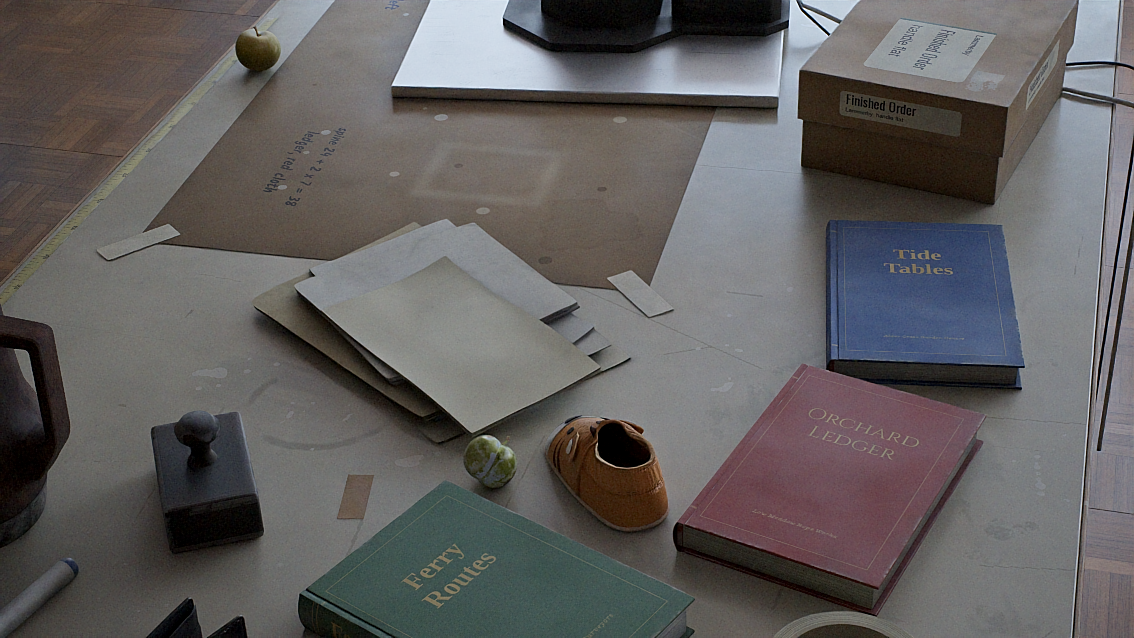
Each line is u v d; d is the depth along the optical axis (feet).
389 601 3.924
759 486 4.226
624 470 4.176
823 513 4.139
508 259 5.114
